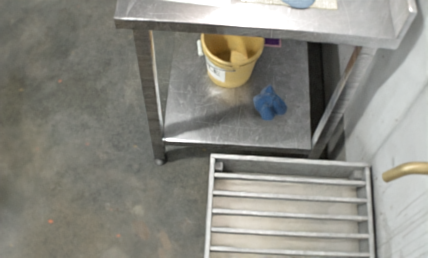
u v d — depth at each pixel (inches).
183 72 72.49
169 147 76.66
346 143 67.09
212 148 76.86
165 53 84.26
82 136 76.91
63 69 82.20
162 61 83.52
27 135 76.61
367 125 58.26
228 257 52.90
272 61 73.93
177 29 44.19
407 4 40.47
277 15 43.93
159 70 82.71
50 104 79.19
